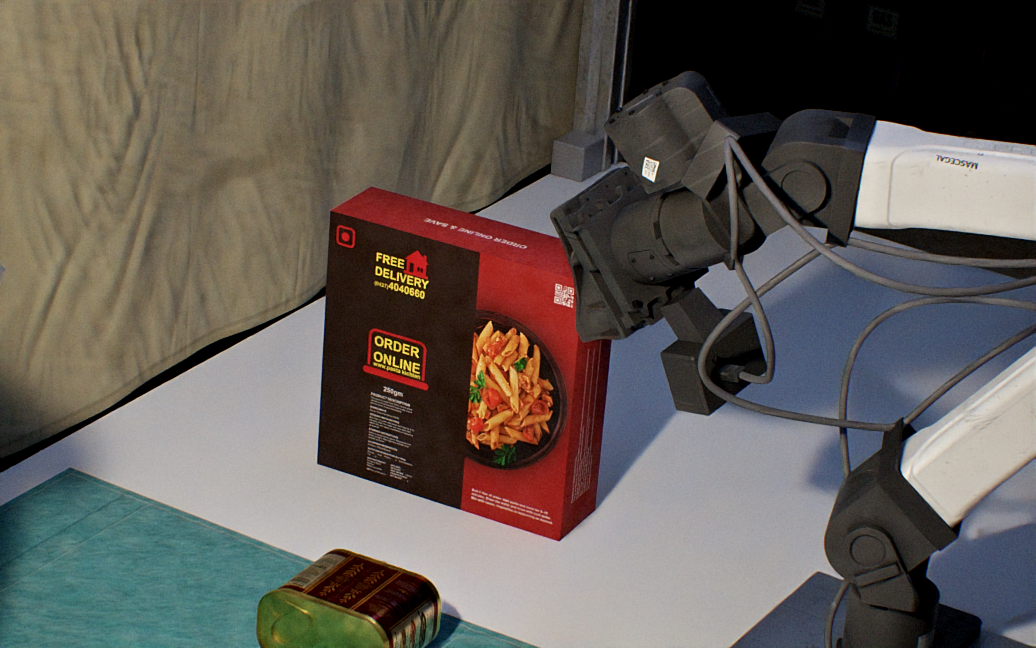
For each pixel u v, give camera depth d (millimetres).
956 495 1961
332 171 2568
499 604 2127
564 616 2119
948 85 5023
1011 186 1871
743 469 2350
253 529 2201
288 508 2235
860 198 1890
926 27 5099
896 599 1986
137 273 2353
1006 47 4950
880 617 2006
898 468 1967
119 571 2124
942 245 4698
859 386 2506
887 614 2003
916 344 2593
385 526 2221
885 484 1962
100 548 2152
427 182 2731
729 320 1948
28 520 2182
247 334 3043
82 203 2259
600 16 2863
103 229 2290
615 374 2492
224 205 2444
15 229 2204
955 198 1883
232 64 2395
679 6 3225
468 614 2111
